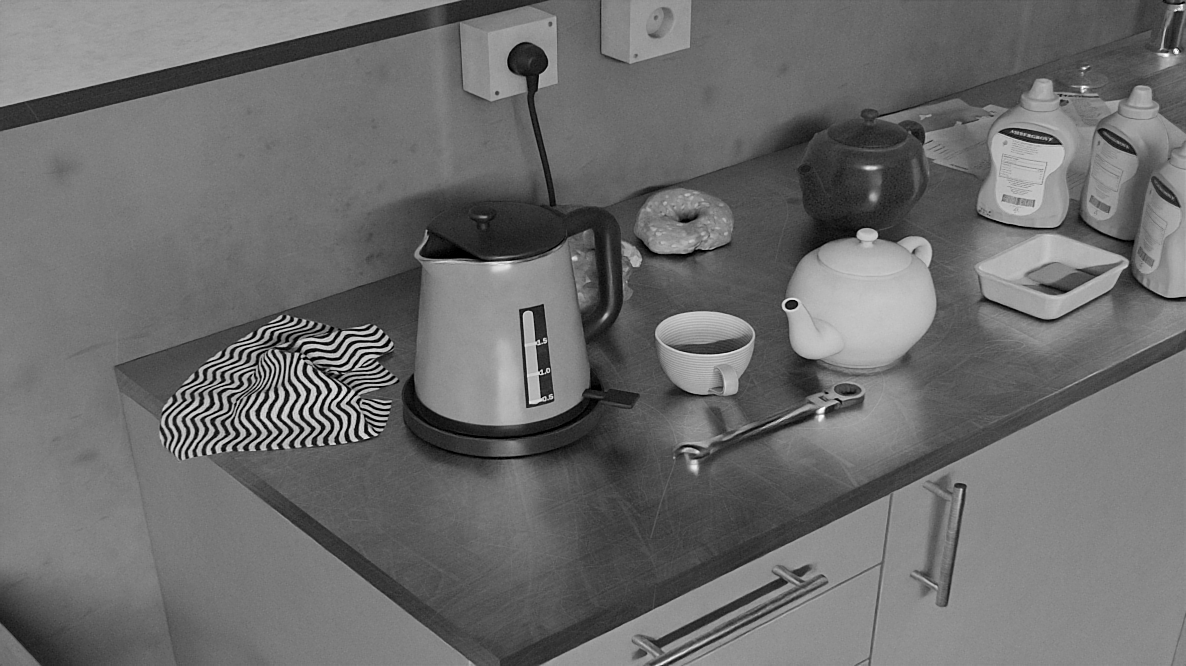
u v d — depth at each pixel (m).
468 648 1.331
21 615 1.771
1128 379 1.805
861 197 1.896
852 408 1.613
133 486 1.782
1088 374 1.666
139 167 1.606
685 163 2.069
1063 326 1.751
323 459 1.540
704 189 2.054
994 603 1.861
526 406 1.526
